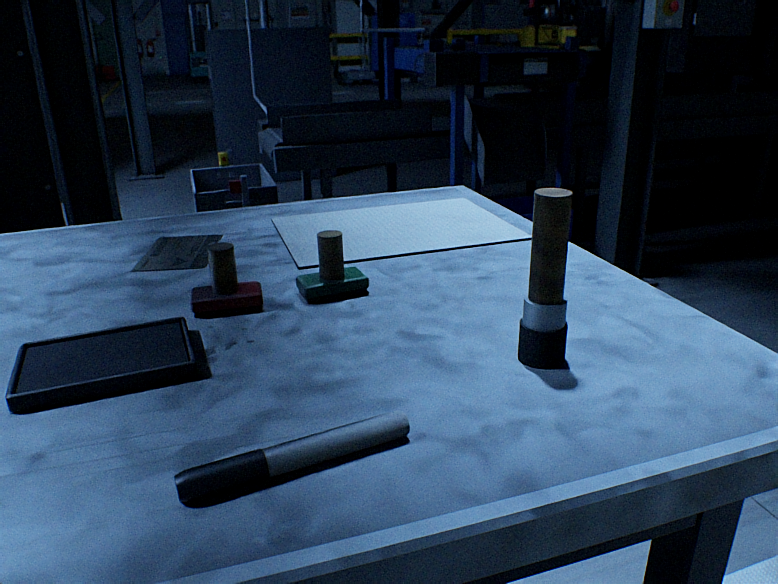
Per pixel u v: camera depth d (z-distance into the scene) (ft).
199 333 1.800
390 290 2.061
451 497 1.154
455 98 9.795
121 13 16.317
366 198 3.155
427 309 1.918
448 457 1.262
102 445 1.318
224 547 1.051
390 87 12.856
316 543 1.056
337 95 37.582
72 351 1.634
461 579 1.114
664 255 10.988
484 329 1.785
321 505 1.142
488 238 2.490
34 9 6.405
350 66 50.034
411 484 1.190
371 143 10.638
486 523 1.096
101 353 1.621
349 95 37.409
